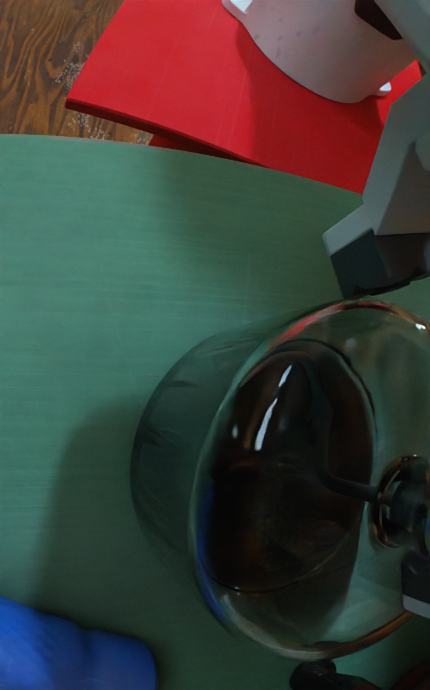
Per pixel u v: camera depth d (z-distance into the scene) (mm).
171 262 120
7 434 94
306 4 228
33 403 99
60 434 101
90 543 100
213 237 127
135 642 89
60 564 95
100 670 72
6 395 96
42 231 104
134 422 111
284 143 273
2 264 98
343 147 301
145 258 117
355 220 74
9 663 59
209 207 127
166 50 239
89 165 111
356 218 73
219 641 113
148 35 233
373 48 243
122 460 108
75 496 101
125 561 104
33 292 101
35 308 101
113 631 98
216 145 248
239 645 116
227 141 252
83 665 70
